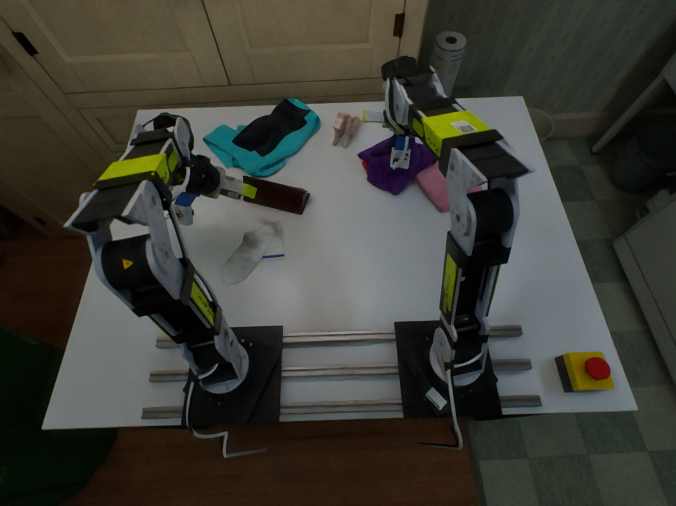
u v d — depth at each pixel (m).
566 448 1.423
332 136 1.057
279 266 0.874
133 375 0.767
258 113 1.105
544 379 0.748
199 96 1.162
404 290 0.840
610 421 1.462
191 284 0.479
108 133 1.285
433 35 1.545
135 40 1.003
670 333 1.495
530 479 1.379
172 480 1.400
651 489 1.358
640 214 1.861
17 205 1.627
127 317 0.824
